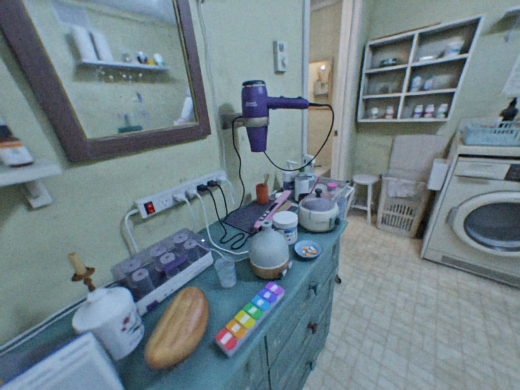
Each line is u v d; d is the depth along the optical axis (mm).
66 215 509
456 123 1723
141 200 618
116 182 575
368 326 1235
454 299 1359
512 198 1226
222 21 720
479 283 1458
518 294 1373
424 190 1712
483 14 1355
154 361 346
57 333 479
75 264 431
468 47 1546
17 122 425
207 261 620
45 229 487
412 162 1959
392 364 1060
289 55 1045
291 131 1210
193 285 573
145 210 621
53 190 483
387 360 1077
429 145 1848
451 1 1526
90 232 554
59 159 479
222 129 818
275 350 567
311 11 2352
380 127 2061
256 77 902
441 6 1559
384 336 1180
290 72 1082
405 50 1746
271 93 1001
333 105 2576
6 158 360
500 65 1496
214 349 418
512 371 1021
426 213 2091
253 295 530
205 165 795
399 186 1803
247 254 675
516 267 1367
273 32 923
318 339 950
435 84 1710
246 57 835
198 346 426
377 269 1627
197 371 386
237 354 407
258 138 771
